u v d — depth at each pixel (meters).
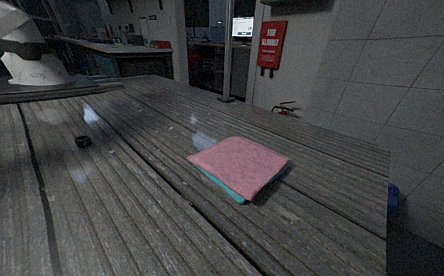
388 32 0.870
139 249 0.217
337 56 1.022
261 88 1.444
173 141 0.442
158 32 2.177
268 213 0.268
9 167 0.342
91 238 0.228
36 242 0.226
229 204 0.280
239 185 0.287
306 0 0.993
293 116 1.337
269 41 1.222
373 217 0.271
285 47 1.199
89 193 0.290
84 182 0.311
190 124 0.531
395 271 0.919
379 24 0.880
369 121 1.030
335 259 0.217
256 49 1.339
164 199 0.284
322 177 0.344
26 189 0.297
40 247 0.221
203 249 0.219
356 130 1.086
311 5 1.026
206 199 0.288
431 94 0.853
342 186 0.325
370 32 0.908
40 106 0.606
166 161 0.371
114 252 0.214
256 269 0.203
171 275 0.195
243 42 3.174
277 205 0.282
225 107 0.672
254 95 1.518
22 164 0.349
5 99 0.610
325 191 0.312
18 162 0.354
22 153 0.379
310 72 1.147
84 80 0.807
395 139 0.984
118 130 0.482
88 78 0.846
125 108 0.627
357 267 0.211
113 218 0.252
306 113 1.260
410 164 0.984
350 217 0.269
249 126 0.534
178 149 0.412
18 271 0.202
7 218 0.254
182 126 0.517
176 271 0.198
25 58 0.650
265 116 0.608
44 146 0.403
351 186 0.326
